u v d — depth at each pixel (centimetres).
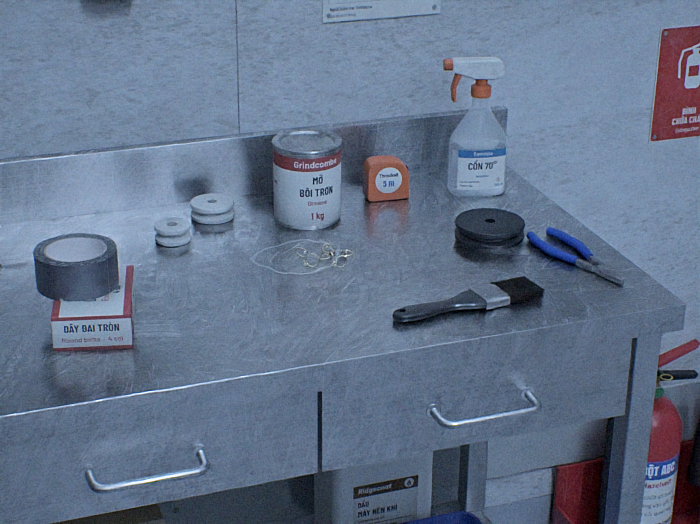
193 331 184.6
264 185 229.0
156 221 218.2
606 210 265.7
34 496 171.7
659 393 267.7
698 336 286.1
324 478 244.0
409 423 187.0
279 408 178.9
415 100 242.5
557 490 285.7
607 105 256.4
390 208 224.1
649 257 273.7
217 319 187.8
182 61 225.4
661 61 256.3
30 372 174.1
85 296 181.1
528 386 191.4
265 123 234.6
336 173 214.7
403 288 197.2
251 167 227.0
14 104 218.8
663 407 269.2
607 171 262.2
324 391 180.3
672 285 278.5
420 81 241.4
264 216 220.5
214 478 179.8
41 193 216.6
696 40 257.1
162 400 171.2
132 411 170.3
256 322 187.1
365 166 225.6
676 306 193.2
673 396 289.3
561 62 249.5
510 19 242.6
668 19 253.6
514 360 188.8
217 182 226.0
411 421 186.9
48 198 217.3
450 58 241.6
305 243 211.1
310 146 213.5
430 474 245.5
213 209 216.3
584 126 256.5
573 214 263.5
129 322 178.5
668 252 274.8
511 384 190.3
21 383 171.6
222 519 262.7
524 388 191.3
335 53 233.9
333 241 211.9
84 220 218.3
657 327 193.5
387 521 245.7
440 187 232.6
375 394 183.2
